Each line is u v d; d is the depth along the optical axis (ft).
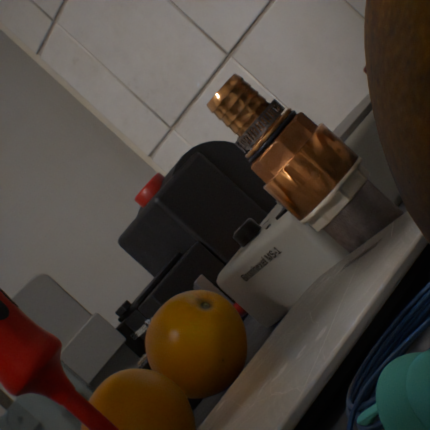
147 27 3.738
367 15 0.886
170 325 2.549
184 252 3.440
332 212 2.168
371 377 1.439
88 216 4.148
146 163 4.297
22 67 4.253
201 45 3.642
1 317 1.338
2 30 4.271
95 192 4.188
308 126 2.187
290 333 2.061
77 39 4.003
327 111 3.506
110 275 4.102
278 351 2.025
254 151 2.181
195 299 2.578
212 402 2.683
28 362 1.332
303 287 2.578
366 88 3.344
